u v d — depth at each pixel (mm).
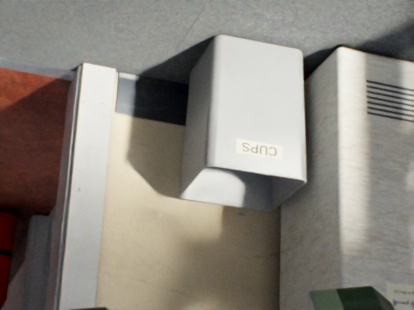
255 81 1993
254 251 2163
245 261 2147
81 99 2130
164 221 2115
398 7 1888
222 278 2115
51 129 2527
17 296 3396
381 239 1887
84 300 1977
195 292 2082
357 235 1872
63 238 2023
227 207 2178
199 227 2138
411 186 1954
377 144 1962
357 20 1941
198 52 2096
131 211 2097
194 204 2153
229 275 2123
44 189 2970
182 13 1943
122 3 1916
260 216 2198
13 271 3609
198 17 1955
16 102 2377
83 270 1998
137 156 2147
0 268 3110
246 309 2108
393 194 1933
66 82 2261
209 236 2139
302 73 2045
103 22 1990
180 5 1914
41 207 3135
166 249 2094
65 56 2138
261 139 1946
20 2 1928
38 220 3200
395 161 1962
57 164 2764
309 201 2027
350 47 2046
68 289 1973
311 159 2052
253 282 2136
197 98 2059
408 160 1974
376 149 1957
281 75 2019
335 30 1983
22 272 3368
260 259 2161
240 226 2173
